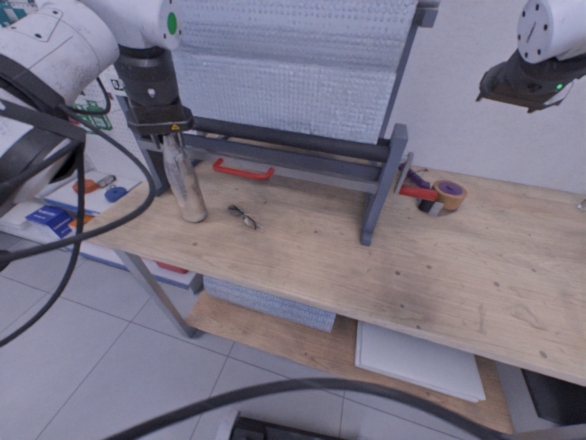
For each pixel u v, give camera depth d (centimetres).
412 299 53.5
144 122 44.3
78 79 25.0
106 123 110.3
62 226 152.1
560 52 25.1
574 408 107.1
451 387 95.5
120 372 112.8
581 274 60.5
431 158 94.8
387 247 64.6
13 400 103.7
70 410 102.0
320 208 75.6
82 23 24.9
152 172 73.8
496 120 80.4
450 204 75.5
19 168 17.7
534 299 54.7
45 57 22.0
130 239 63.1
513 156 86.1
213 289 104.1
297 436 84.8
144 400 105.5
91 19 25.6
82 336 123.8
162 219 69.1
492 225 72.8
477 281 57.7
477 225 72.6
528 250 65.8
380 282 56.4
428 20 46.4
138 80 36.3
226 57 49.1
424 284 56.5
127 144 130.7
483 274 59.3
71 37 24.0
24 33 21.6
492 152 87.2
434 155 93.7
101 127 112.1
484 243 67.1
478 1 64.0
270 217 71.5
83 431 97.4
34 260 156.7
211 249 61.7
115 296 140.6
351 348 109.9
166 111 44.0
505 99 41.2
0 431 96.4
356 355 105.3
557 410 106.3
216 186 82.0
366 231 65.0
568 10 22.3
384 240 66.5
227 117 58.2
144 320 131.1
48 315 131.0
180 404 105.0
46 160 17.5
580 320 51.4
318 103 50.0
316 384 12.2
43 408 102.1
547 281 58.5
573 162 82.2
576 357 45.8
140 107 41.6
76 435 96.4
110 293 141.9
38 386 107.7
